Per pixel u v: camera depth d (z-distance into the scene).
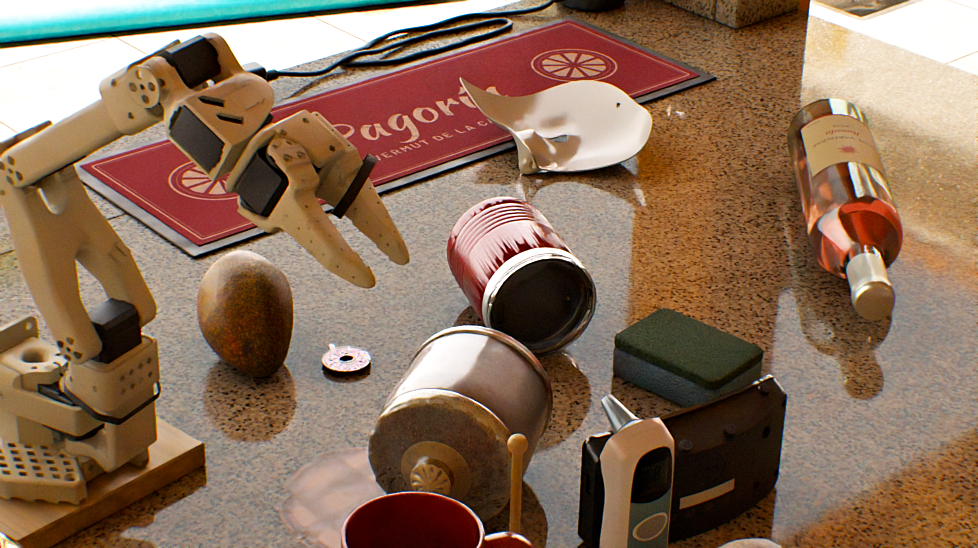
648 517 1.065
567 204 1.640
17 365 1.215
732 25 2.021
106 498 1.214
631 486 1.050
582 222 1.610
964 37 4.590
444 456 1.175
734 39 1.997
